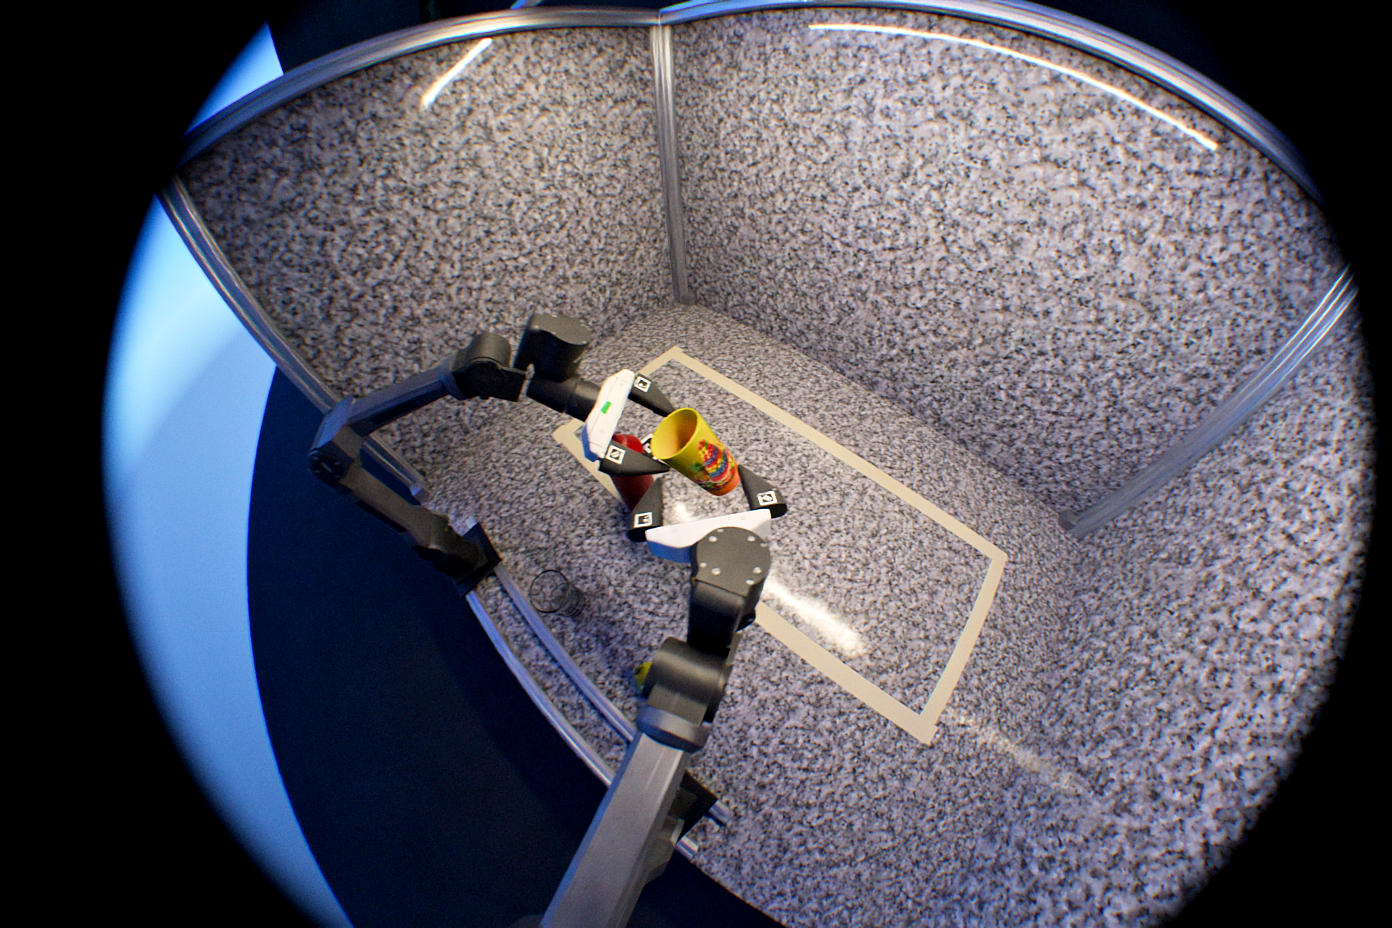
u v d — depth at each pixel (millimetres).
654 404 469
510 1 671
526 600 593
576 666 525
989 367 664
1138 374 421
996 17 214
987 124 364
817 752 464
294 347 354
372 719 859
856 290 778
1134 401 451
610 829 138
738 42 478
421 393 299
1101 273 386
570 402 386
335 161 262
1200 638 221
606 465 392
